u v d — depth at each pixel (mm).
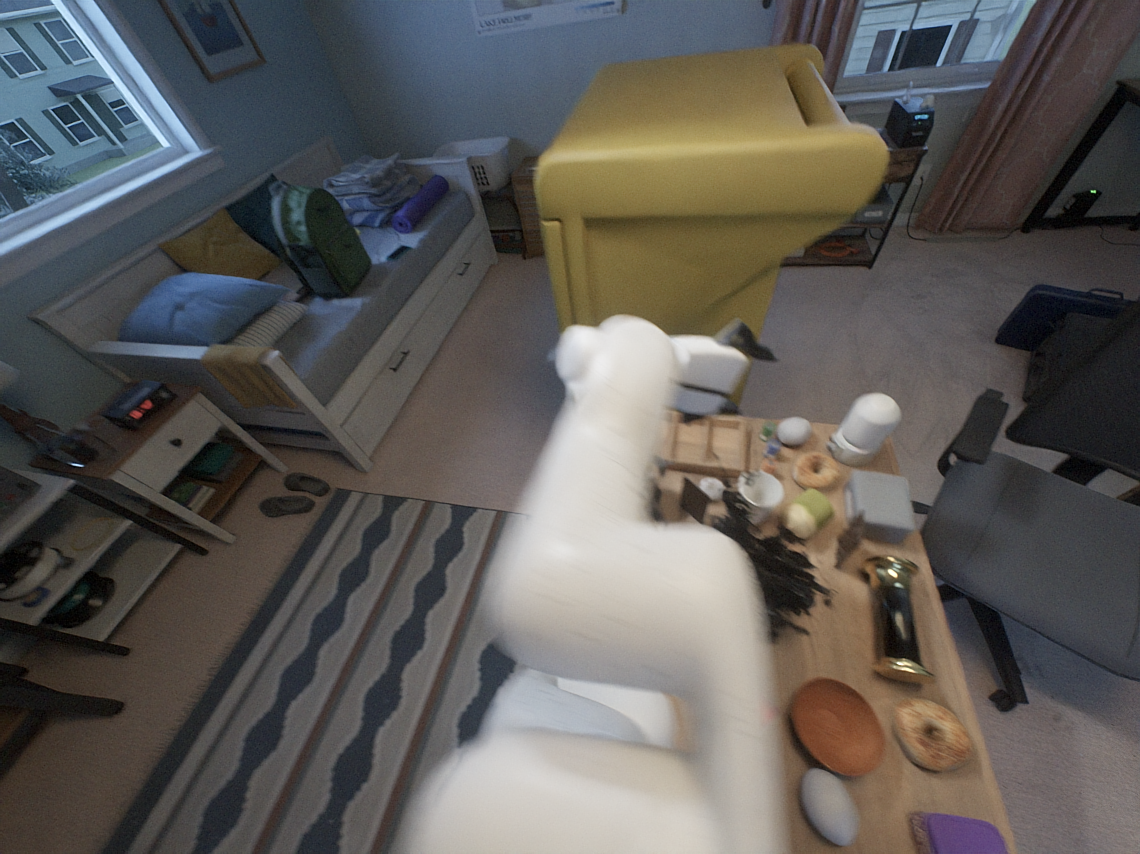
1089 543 1031
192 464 1905
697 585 192
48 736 1501
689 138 827
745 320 1108
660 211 904
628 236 977
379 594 1670
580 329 490
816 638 731
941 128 2433
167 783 1356
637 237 975
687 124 881
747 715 175
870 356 2135
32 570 1455
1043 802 1077
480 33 2542
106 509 1563
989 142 2322
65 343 1754
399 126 3081
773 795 176
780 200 841
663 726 436
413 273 2357
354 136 3117
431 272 2487
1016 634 1311
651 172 849
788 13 2116
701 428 1047
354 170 2607
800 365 2160
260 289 1830
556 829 183
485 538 1765
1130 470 1038
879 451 947
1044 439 1106
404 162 2747
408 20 2590
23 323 1637
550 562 214
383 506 1939
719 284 1024
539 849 180
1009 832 559
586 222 972
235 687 1518
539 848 180
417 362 2419
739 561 210
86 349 1751
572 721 364
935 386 1960
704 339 554
